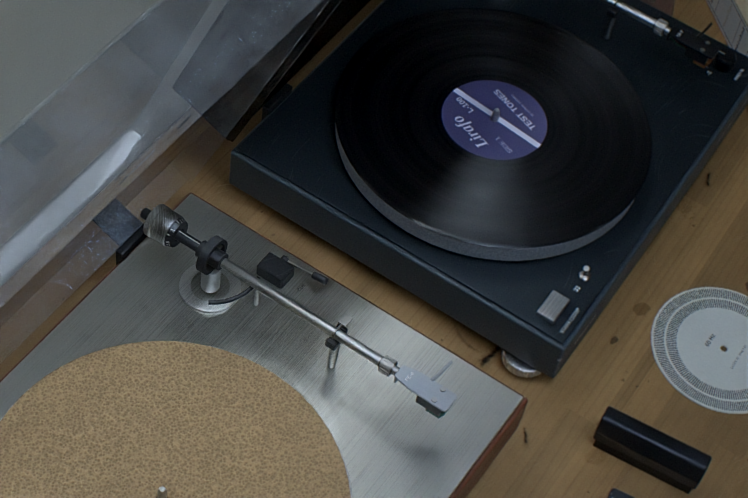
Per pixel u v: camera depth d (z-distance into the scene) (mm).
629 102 1423
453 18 1493
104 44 1376
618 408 1330
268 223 1462
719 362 1356
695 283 1413
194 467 1190
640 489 1279
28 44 1270
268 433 1208
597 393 1340
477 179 1365
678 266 1426
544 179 1364
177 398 1229
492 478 1289
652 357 1362
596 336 1378
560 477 1288
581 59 1458
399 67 1451
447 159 1380
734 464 1291
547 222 1334
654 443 1255
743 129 1534
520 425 1321
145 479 1184
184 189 1489
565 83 1438
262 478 1183
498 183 1362
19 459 1195
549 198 1351
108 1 1341
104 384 1237
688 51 1444
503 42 1472
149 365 1248
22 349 1376
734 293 1403
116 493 1176
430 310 1398
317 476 1183
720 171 1499
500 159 1379
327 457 1193
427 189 1358
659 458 1258
